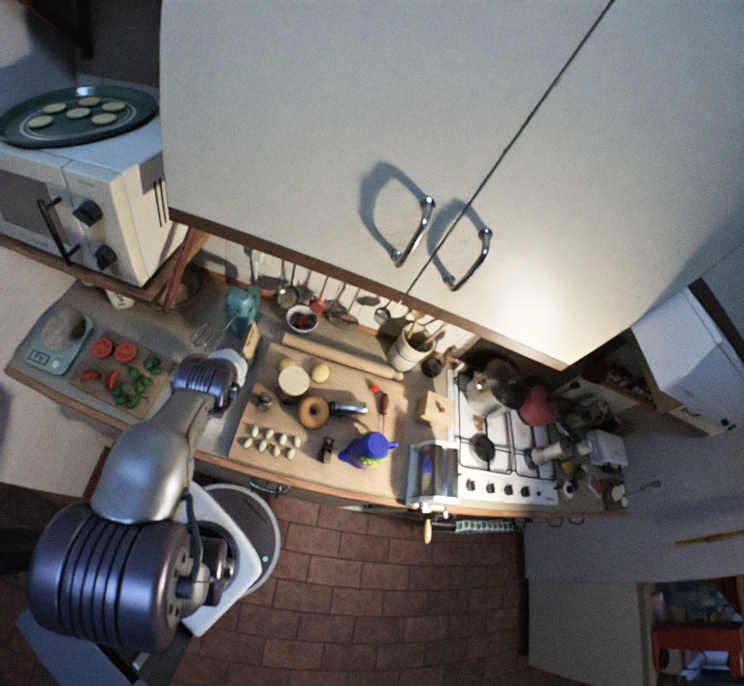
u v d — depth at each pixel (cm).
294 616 107.9
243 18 19.2
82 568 9.2
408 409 98.0
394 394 96.7
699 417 75.0
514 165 29.3
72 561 9.1
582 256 37.2
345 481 74.5
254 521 109.8
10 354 49.9
